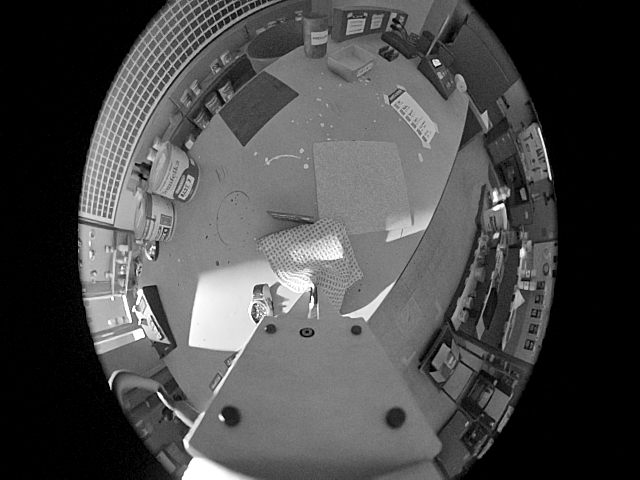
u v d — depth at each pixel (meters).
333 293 0.228
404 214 0.285
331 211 0.284
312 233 0.263
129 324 0.616
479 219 1.135
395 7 0.536
